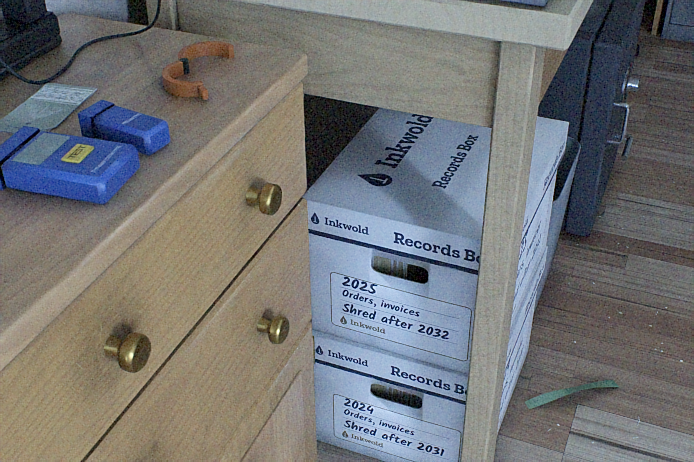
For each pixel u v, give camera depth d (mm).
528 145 1087
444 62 1047
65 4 1097
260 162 914
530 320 1739
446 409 1463
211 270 864
